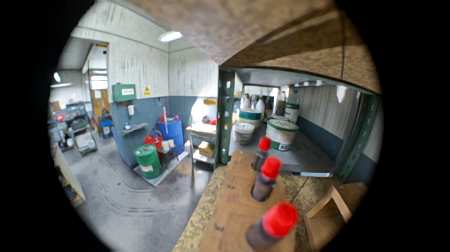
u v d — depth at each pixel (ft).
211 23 0.193
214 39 0.280
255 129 1.501
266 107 2.010
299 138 1.365
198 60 6.289
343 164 0.546
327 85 0.948
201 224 0.425
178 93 7.541
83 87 8.564
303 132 1.571
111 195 2.950
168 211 3.186
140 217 2.558
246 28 0.204
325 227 0.225
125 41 3.484
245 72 1.582
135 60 4.460
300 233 0.281
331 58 0.211
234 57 0.452
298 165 0.786
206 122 6.579
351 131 0.495
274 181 0.297
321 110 1.099
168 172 5.444
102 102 8.077
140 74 5.043
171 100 7.964
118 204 2.697
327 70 0.326
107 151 6.131
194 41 0.293
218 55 0.437
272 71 0.592
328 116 0.938
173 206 3.472
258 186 0.308
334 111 0.826
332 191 0.260
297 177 0.735
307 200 0.483
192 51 6.229
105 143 7.167
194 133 5.711
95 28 1.805
